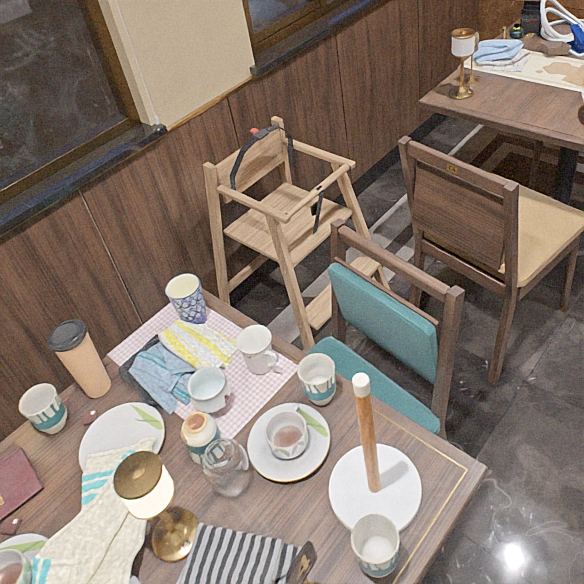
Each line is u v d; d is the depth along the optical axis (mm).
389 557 951
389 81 2953
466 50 2105
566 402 2038
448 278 2558
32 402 1325
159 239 2145
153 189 2047
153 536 1116
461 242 1882
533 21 2502
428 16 3027
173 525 1088
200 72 2049
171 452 1259
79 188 1833
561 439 1940
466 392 2121
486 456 1931
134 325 2193
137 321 2198
